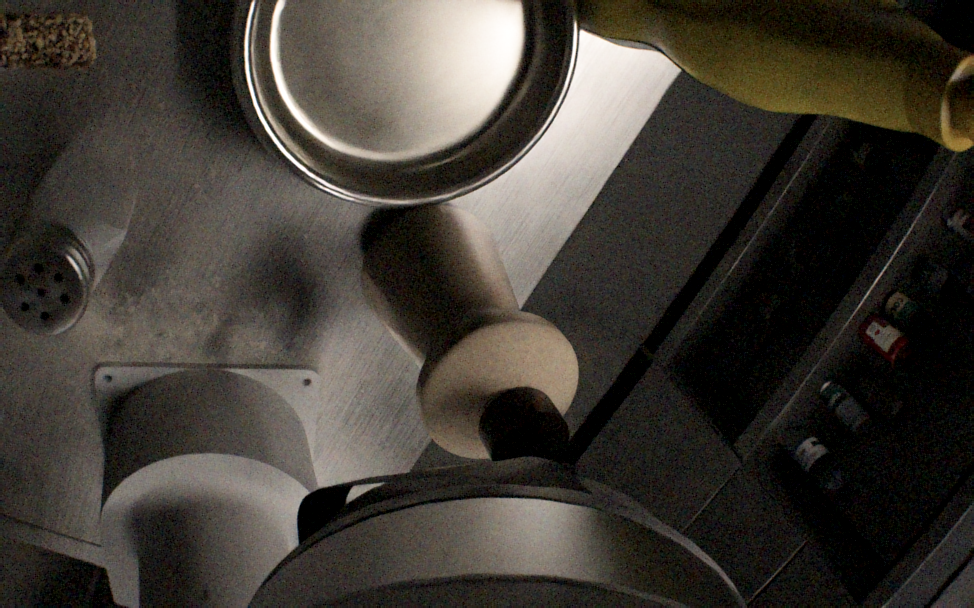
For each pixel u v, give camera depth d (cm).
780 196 150.4
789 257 159.1
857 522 138.8
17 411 34.5
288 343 38.6
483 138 33.1
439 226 34.5
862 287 126.2
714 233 163.5
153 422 33.1
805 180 154.3
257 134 27.9
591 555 6.8
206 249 34.3
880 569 127.6
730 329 169.9
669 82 38.1
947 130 16.6
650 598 6.3
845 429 149.9
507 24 30.9
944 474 125.4
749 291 165.7
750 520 128.9
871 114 18.8
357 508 12.2
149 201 32.0
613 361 172.9
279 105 29.1
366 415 42.8
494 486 8.4
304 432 40.3
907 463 133.8
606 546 7.1
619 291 162.6
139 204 31.8
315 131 30.5
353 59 29.5
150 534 30.5
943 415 130.2
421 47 30.2
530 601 5.8
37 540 39.2
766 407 136.1
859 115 19.2
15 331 32.3
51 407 35.2
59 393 35.0
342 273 37.6
